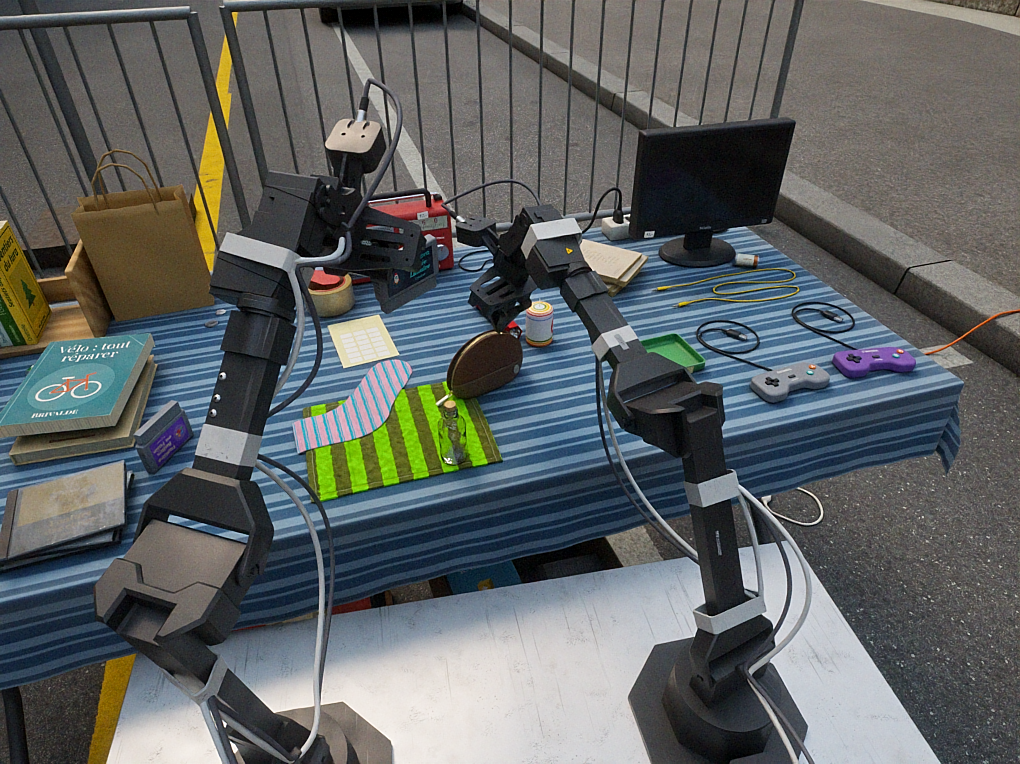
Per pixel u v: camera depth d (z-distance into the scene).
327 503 0.915
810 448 1.090
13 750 1.128
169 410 0.971
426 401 1.085
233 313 0.540
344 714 0.847
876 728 0.834
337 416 1.053
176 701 0.872
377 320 1.289
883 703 0.859
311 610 0.955
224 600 0.482
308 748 0.646
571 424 1.040
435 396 1.095
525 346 1.215
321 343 0.571
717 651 0.739
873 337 1.225
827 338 1.224
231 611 0.493
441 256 1.405
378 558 0.941
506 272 0.941
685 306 1.320
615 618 0.962
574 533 1.033
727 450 1.031
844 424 1.081
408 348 1.213
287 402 0.575
